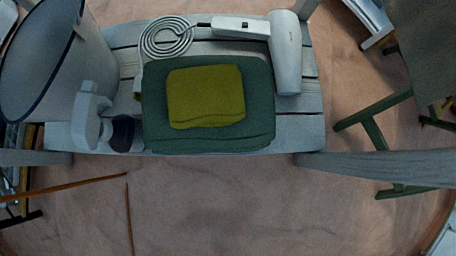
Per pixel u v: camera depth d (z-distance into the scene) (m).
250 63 0.293
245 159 0.524
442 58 0.116
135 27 0.434
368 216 0.518
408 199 0.535
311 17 0.599
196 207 0.501
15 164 0.230
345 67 0.581
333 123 0.551
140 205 0.491
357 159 0.257
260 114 0.300
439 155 0.098
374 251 0.499
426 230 0.516
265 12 0.588
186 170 0.512
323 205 0.518
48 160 0.366
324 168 0.363
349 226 0.511
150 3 0.572
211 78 0.265
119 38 0.428
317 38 0.587
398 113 0.578
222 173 0.516
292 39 0.368
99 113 0.386
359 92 0.572
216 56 0.299
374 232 0.511
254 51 0.439
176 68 0.284
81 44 0.208
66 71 0.196
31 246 0.404
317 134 0.423
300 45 0.380
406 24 0.169
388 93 0.584
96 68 0.279
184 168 0.513
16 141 0.354
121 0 0.570
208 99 0.267
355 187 0.530
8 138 0.329
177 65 0.286
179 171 0.511
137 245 0.472
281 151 0.414
